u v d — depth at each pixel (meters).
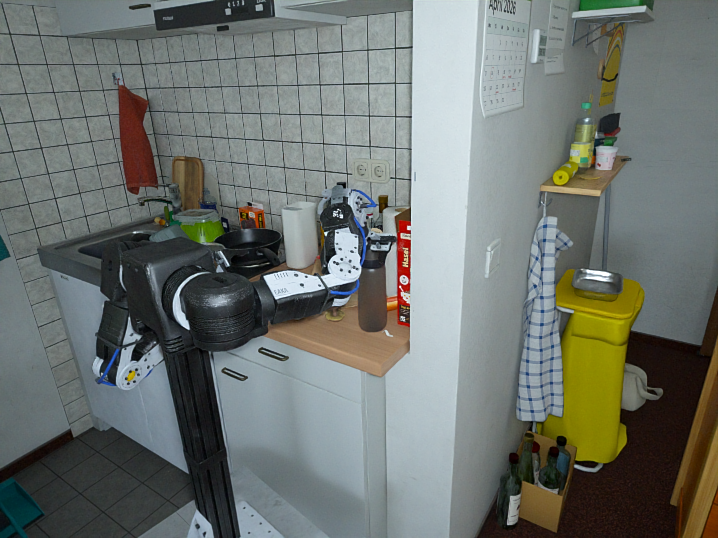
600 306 1.715
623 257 2.738
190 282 0.734
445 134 0.958
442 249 1.048
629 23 2.369
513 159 1.192
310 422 1.334
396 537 1.468
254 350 1.368
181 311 0.754
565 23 1.363
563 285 1.890
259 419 1.470
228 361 1.458
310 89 1.695
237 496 1.284
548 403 1.646
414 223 1.065
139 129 2.120
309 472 1.417
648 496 1.815
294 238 1.602
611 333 1.676
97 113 2.028
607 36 1.946
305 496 1.471
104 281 0.924
